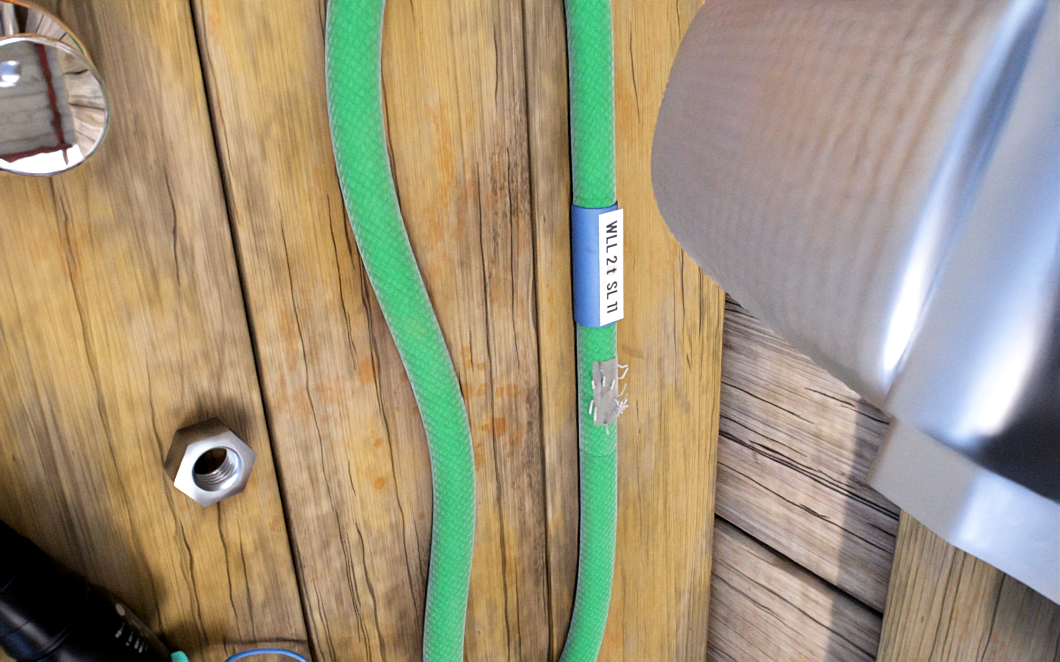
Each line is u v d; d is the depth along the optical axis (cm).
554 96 42.4
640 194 47.8
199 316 35.1
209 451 37.1
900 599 48.7
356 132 34.6
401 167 38.6
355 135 34.6
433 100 38.5
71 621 31.9
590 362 46.9
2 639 31.1
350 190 35.8
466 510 44.2
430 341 39.7
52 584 31.7
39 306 31.4
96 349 33.1
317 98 35.3
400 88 37.4
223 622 40.1
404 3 36.3
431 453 43.1
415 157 38.8
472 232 41.9
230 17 32.4
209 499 36.0
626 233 48.1
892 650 50.2
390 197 36.4
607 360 46.9
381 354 40.8
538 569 52.1
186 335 35.0
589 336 46.4
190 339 35.2
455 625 46.2
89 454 34.1
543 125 42.5
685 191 5.1
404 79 37.4
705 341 55.2
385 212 36.3
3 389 31.5
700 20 5.4
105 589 34.6
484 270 43.0
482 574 49.4
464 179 40.7
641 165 47.2
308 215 36.6
